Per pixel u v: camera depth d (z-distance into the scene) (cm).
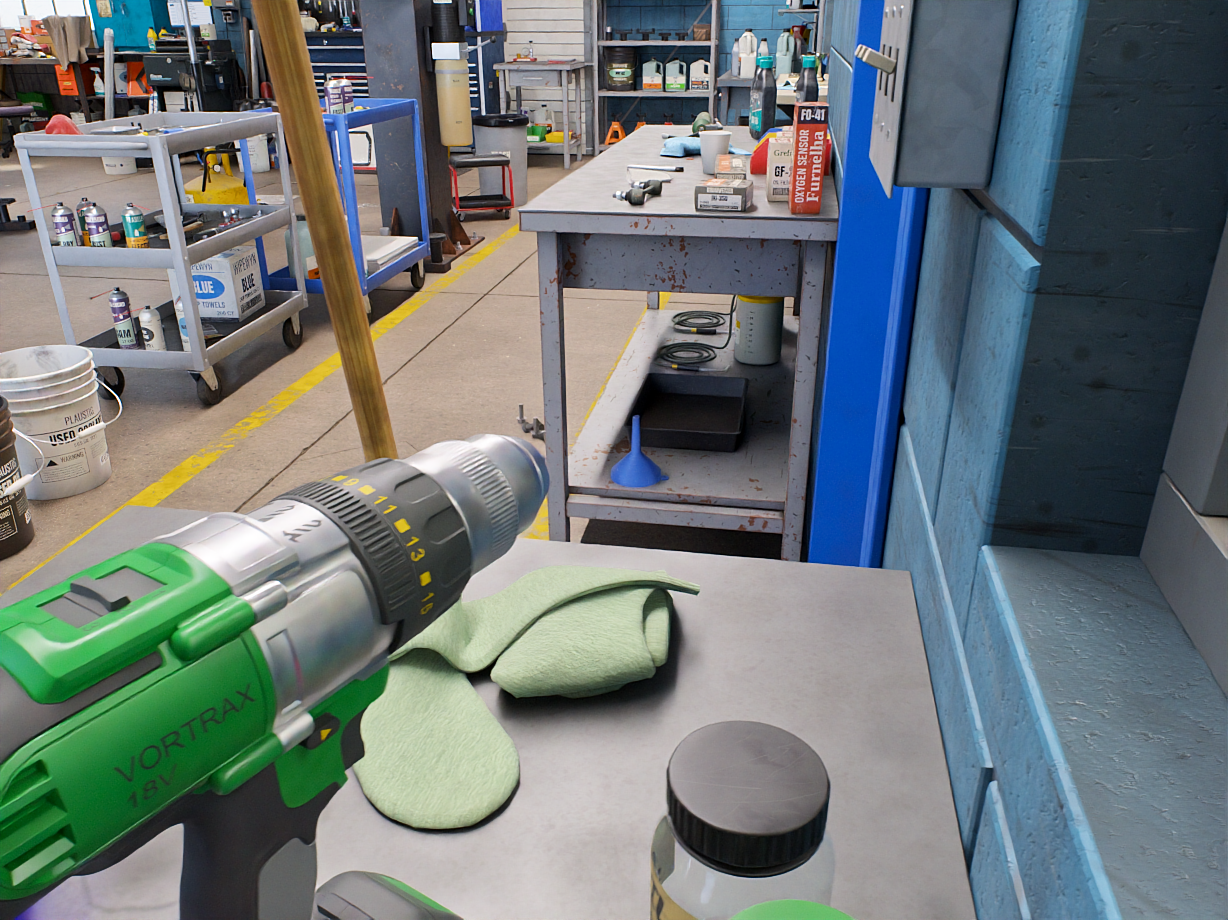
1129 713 34.2
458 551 28.5
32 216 662.5
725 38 885.1
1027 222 40.3
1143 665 36.7
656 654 53.7
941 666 52.7
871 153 61.5
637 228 190.0
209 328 354.5
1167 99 36.3
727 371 299.0
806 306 194.2
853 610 61.4
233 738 22.6
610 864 43.0
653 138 305.7
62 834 19.7
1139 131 36.9
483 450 32.0
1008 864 36.9
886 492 79.4
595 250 204.0
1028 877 33.8
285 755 26.5
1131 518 43.4
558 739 50.5
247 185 395.5
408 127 511.5
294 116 53.8
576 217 191.2
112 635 20.7
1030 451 42.9
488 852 43.7
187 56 840.7
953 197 59.4
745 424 259.9
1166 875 27.7
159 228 360.0
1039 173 38.9
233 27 959.5
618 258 203.8
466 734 49.7
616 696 53.7
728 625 60.0
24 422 258.1
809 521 239.2
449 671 54.7
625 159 260.0
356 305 61.3
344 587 25.1
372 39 495.9
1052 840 31.5
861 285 170.5
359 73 847.2
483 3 818.0
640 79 912.8
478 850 43.8
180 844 44.2
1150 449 41.9
